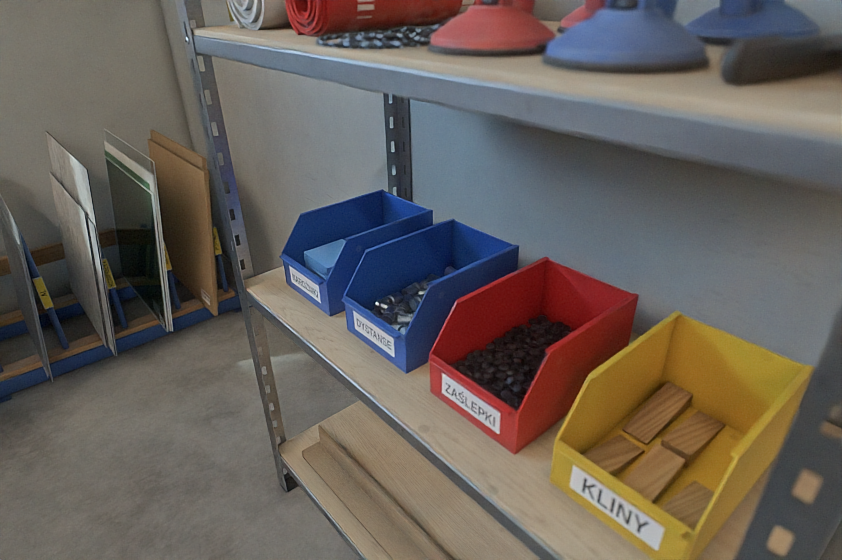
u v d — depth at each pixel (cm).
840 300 62.3
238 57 69.7
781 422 55.5
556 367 62.2
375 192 105.1
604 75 36.5
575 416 57.5
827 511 30.9
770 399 61.2
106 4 183.2
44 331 187.1
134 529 118.8
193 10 80.4
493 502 59.0
